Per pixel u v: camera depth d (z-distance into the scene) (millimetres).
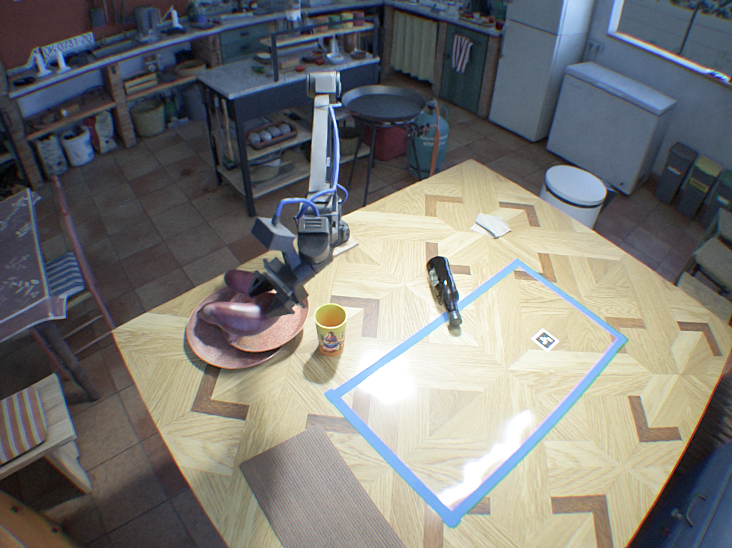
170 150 3755
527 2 3290
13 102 2921
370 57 2953
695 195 3143
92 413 1910
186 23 3860
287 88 2644
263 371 1124
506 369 1146
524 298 1334
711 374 1113
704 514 1121
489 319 1271
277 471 930
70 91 3570
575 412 1047
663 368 1138
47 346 1849
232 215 3064
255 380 1103
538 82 3615
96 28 3399
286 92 2657
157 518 1586
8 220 1803
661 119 2971
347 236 1451
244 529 829
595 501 871
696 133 3158
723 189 2903
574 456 959
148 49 3323
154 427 1896
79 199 3211
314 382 1107
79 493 1610
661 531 1266
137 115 3739
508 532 834
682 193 3501
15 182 3194
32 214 1823
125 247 2797
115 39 3573
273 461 947
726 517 1086
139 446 1818
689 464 1648
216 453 953
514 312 1292
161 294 2504
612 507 856
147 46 3301
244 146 2686
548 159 3814
